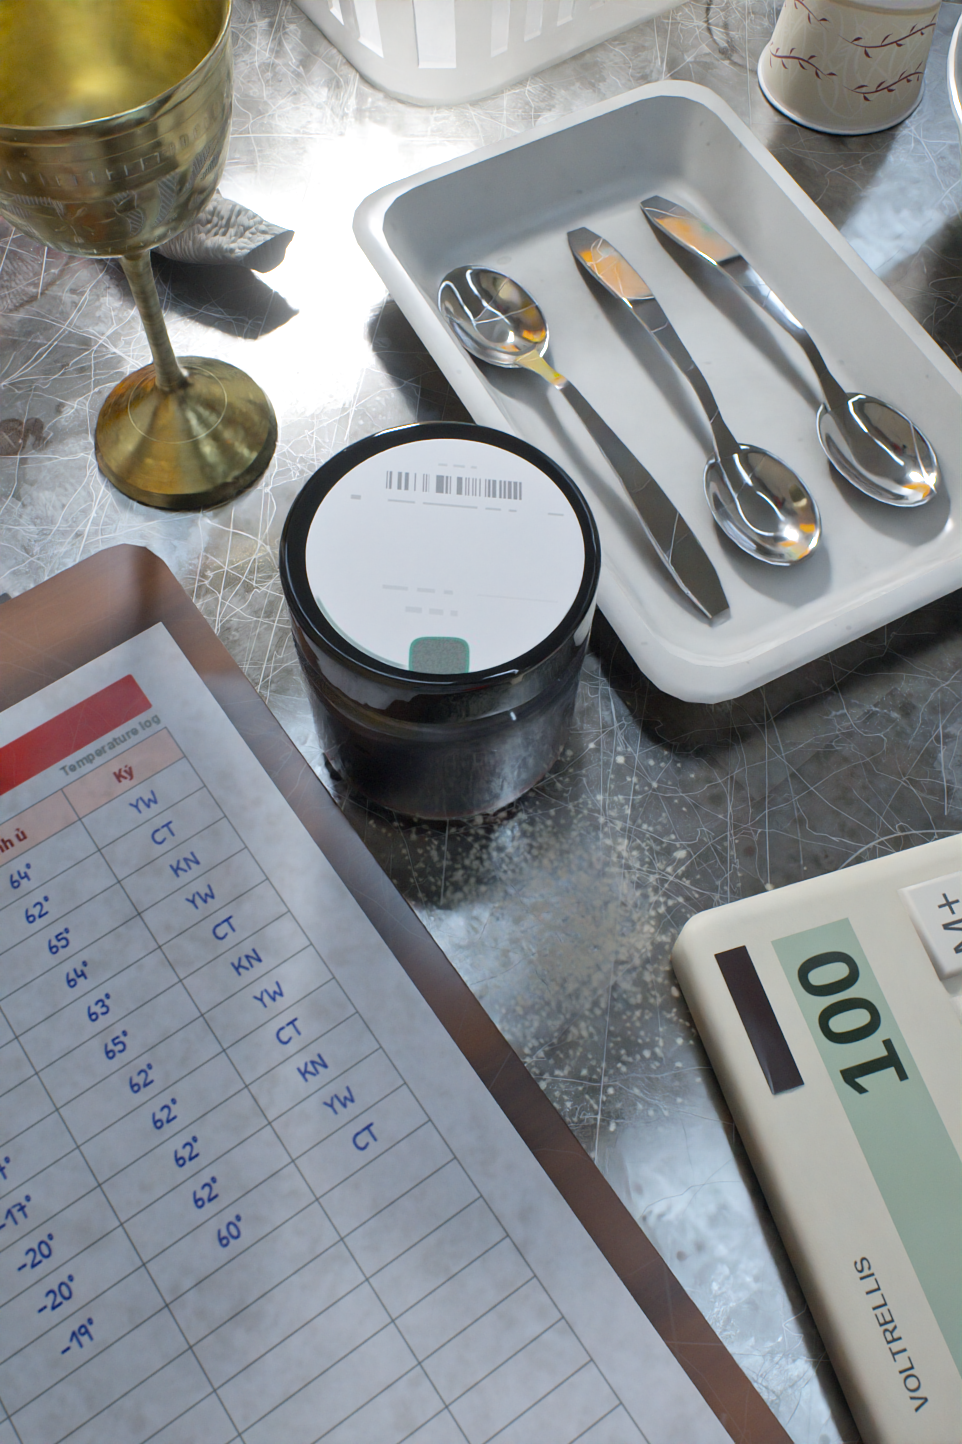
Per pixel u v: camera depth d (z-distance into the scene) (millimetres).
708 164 434
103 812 327
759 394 406
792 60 448
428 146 455
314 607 286
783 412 403
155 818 326
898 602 353
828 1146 299
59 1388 274
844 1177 296
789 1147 299
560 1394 273
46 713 338
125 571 356
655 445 398
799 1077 305
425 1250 284
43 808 327
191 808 327
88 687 341
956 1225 293
